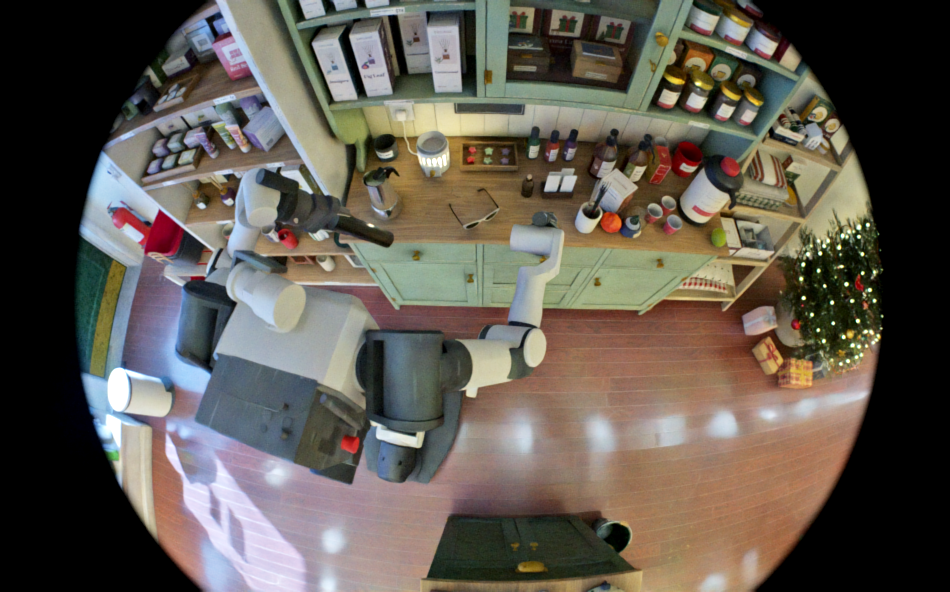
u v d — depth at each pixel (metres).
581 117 1.202
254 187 0.645
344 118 1.036
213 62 0.769
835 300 1.366
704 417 1.773
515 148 1.275
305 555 1.538
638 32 0.802
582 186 1.248
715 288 1.803
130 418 1.690
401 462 1.426
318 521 1.612
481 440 1.770
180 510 1.558
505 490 1.683
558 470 1.712
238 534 1.548
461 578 0.866
